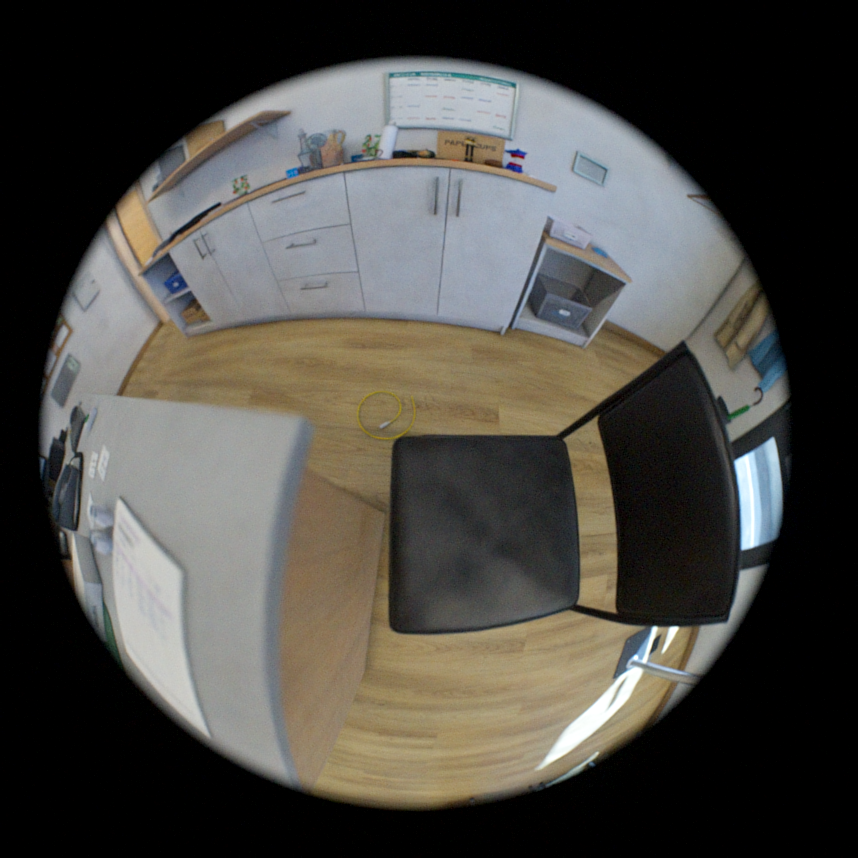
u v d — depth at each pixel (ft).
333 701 0.740
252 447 0.533
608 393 3.589
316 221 2.184
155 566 0.328
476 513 1.380
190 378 3.710
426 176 1.597
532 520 1.338
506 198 1.699
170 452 0.515
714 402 0.408
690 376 0.539
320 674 0.666
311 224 2.220
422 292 3.382
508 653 1.957
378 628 2.162
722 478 0.335
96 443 0.495
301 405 3.367
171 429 0.551
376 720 1.434
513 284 2.927
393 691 1.727
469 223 2.163
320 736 0.405
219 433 0.548
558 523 1.328
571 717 1.064
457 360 3.727
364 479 2.935
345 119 1.055
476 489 1.439
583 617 2.056
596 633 1.887
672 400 0.660
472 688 1.730
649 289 2.825
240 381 3.594
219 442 0.536
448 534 1.331
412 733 1.308
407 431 3.208
